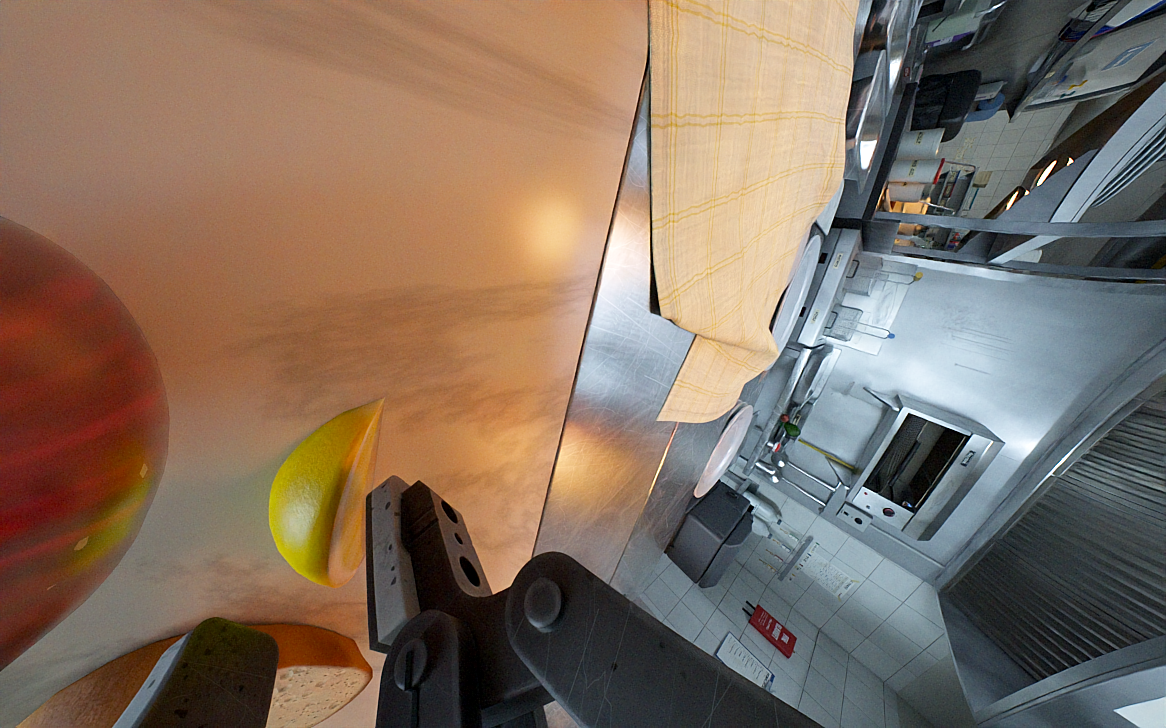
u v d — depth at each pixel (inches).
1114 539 32.13
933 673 48.59
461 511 4.74
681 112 4.51
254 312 2.26
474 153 2.93
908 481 54.41
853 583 61.44
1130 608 30.85
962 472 40.08
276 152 2.00
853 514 61.44
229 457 2.45
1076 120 146.90
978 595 41.88
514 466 5.17
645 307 5.94
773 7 5.01
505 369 4.25
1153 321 33.32
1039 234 29.36
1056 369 38.91
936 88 72.46
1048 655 34.47
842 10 7.14
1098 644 31.94
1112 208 92.28
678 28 3.84
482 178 3.08
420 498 2.32
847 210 45.40
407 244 2.86
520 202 3.46
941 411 49.16
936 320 51.67
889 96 12.38
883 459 49.85
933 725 48.17
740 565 84.21
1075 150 33.06
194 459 2.26
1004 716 27.99
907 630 52.41
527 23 2.73
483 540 5.40
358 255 2.63
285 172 2.08
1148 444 31.57
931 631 49.40
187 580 2.45
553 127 3.35
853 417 63.61
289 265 2.32
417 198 2.77
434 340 3.41
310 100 2.00
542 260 3.96
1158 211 67.78
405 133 2.50
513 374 4.38
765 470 60.92
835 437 66.47
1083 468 35.22
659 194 4.89
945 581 46.74
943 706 47.32
